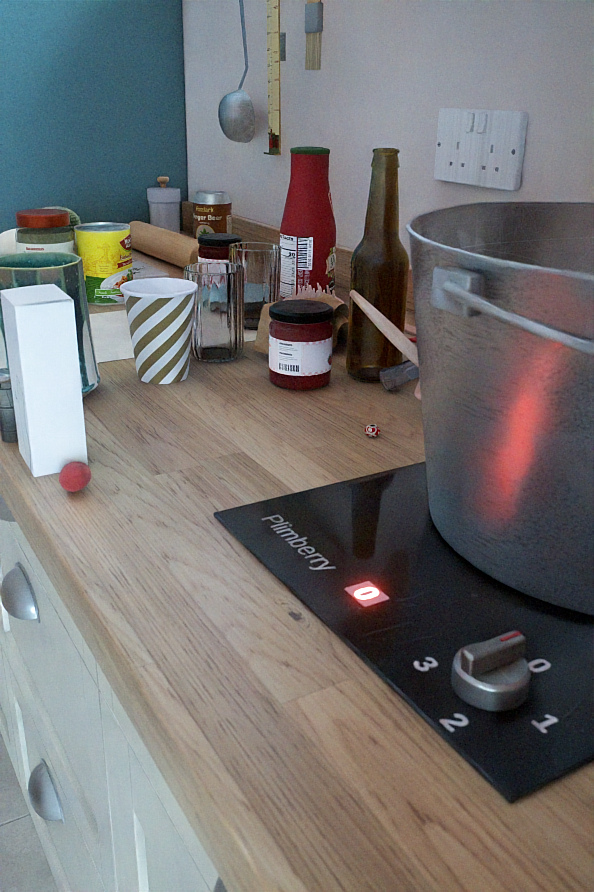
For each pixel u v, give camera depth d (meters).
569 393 0.424
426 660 0.444
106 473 0.660
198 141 1.681
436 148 1.062
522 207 0.645
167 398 0.821
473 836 0.344
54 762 0.988
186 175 1.750
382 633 0.465
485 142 0.986
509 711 0.409
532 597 0.501
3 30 1.489
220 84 1.556
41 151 1.590
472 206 0.631
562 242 0.655
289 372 0.841
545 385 0.430
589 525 0.453
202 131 1.657
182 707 0.413
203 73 1.607
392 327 0.776
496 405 0.459
